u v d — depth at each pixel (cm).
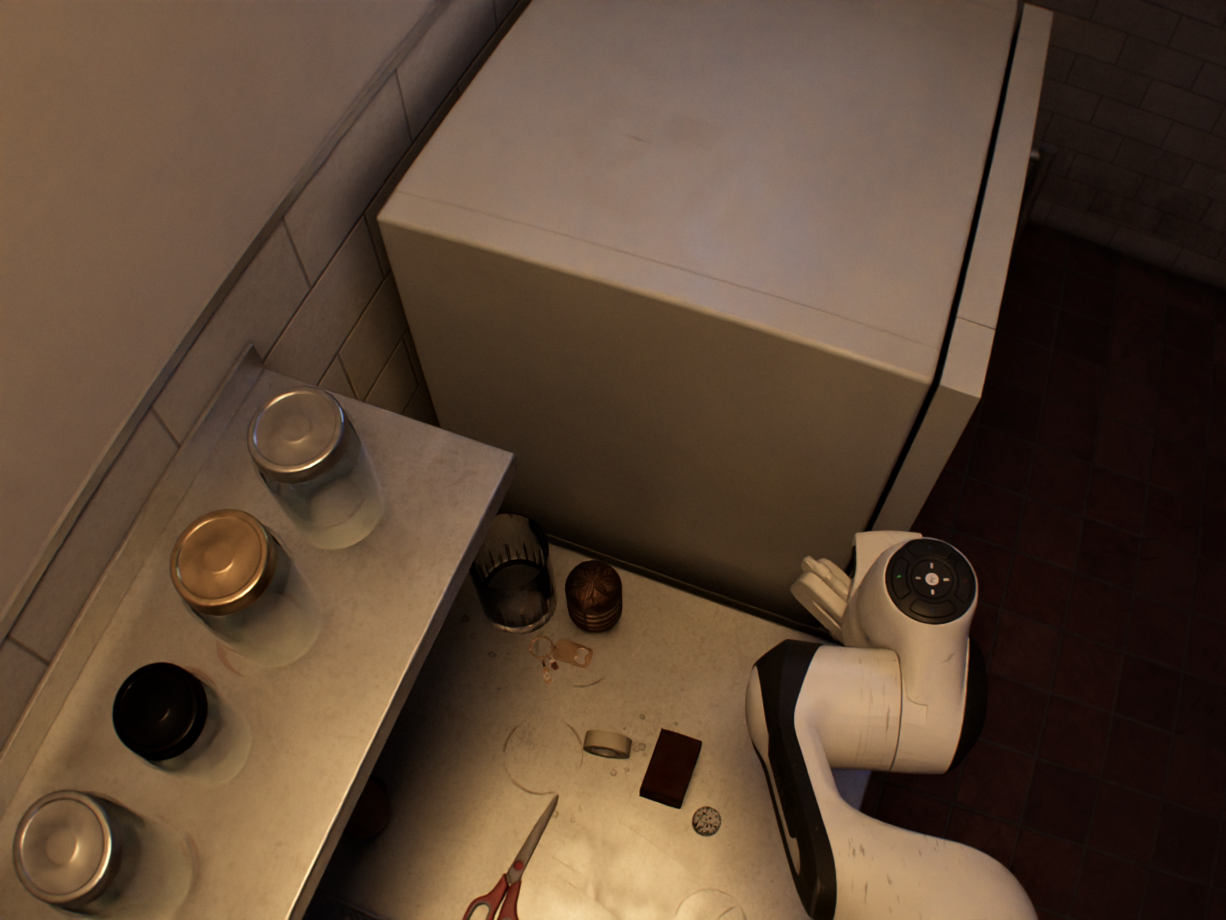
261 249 79.3
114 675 72.2
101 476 68.6
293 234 83.1
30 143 52.6
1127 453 238.0
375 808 109.6
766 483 102.9
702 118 94.0
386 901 110.6
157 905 60.5
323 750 69.3
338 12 77.5
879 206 88.1
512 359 101.4
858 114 94.0
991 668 213.4
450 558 76.2
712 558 123.4
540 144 92.8
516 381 104.9
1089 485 234.2
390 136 92.8
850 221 87.3
